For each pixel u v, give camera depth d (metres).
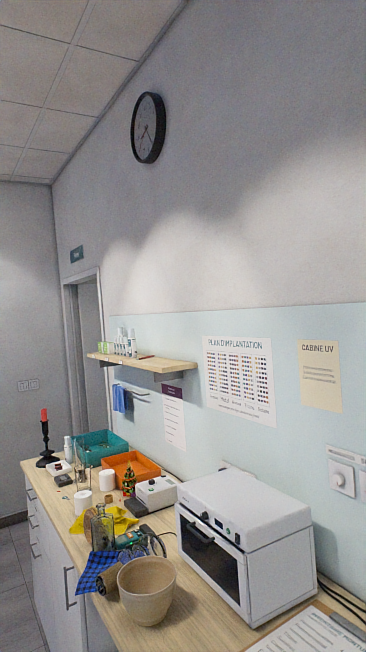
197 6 1.579
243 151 1.416
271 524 1.084
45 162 3.171
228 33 1.436
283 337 1.309
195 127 1.655
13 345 3.551
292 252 1.258
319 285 1.180
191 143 1.689
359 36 1.019
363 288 1.059
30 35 1.760
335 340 1.137
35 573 2.356
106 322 2.760
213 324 1.644
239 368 1.520
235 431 1.577
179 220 1.823
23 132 2.647
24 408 3.595
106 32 1.775
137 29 1.769
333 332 1.140
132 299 2.349
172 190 1.854
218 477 1.383
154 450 2.238
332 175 1.113
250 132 1.378
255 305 1.427
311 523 1.156
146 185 2.073
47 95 2.232
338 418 1.151
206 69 1.561
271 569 1.083
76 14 1.662
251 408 1.479
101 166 2.590
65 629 1.731
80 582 1.291
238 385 1.534
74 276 3.280
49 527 1.883
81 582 1.290
